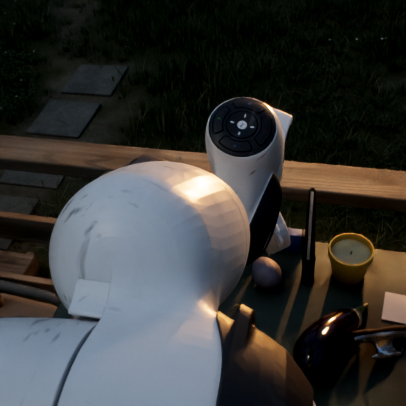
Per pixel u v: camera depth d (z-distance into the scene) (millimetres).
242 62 4144
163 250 285
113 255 284
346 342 1030
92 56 4606
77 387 235
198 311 278
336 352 990
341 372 1044
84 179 3402
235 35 4617
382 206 1144
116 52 4553
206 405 230
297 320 1133
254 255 619
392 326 1055
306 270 1161
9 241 3124
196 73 4290
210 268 302
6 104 4117
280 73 4158
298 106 3803
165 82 4202
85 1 5382
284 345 1095
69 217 300
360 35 4234
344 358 1063
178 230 289
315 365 969
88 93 4236
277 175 697
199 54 4235
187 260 289
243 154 579
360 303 1148
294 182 1187
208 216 312
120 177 304
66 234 297
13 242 3142
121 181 300
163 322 269
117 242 285
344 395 1011
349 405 997
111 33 4828
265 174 605
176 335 259
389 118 3604
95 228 289
